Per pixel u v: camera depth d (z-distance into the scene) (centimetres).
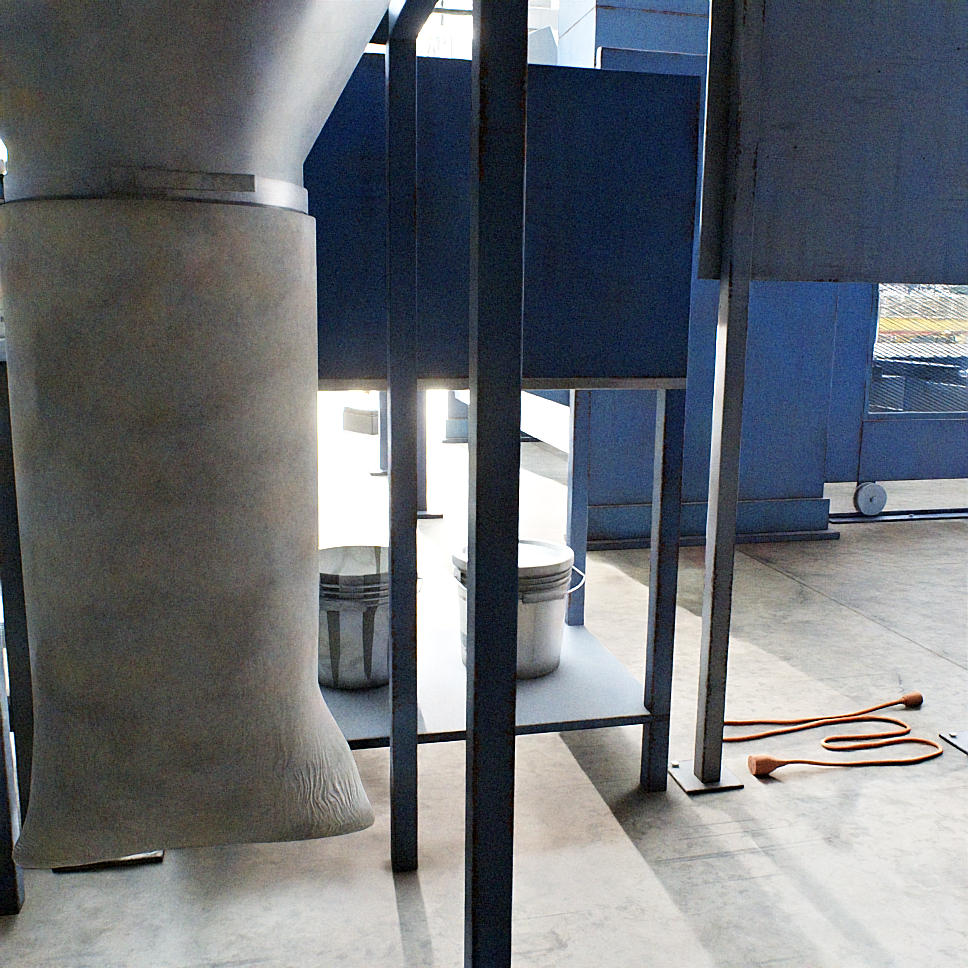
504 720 88.3
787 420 376.9
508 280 81.2
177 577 95.5
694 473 372.0
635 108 157.4
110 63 84.1
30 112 88.2
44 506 95.6
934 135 174.6
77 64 84.1
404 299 138.8
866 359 407.9
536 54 529.0
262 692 101.9
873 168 173.1
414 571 146.4
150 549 94.4
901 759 193.8
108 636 96.3
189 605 96.3
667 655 176.7
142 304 89.8
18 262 92.1
